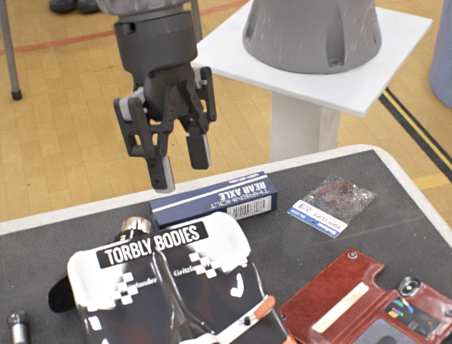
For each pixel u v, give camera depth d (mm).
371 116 2310
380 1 2941
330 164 958
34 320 765
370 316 743
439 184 2041
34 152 2202
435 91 2390
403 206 891
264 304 629
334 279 793
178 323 625
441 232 860
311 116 1257
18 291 797
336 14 1095
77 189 2061
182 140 2232
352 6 1098
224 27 1258
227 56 1180
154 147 657
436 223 872
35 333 751
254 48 1167
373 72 1131
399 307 750
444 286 789
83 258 675
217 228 708
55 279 810
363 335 724
